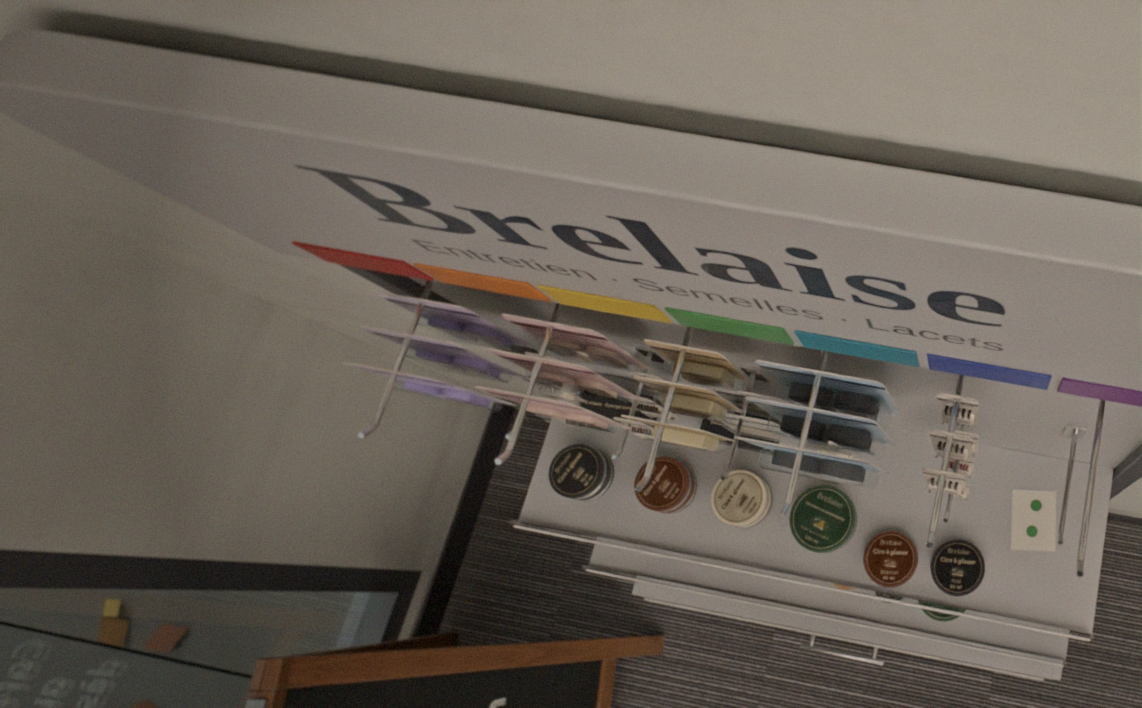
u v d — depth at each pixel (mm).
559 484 1214
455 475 2030
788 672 2017
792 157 501
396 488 1836
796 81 477
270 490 1515
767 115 520
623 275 668
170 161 609
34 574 1177
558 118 512
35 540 1153
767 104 507
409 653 1411
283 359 1496
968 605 1202
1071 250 481
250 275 1269
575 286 726
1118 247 481
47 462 1151
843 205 492
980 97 458
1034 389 899
